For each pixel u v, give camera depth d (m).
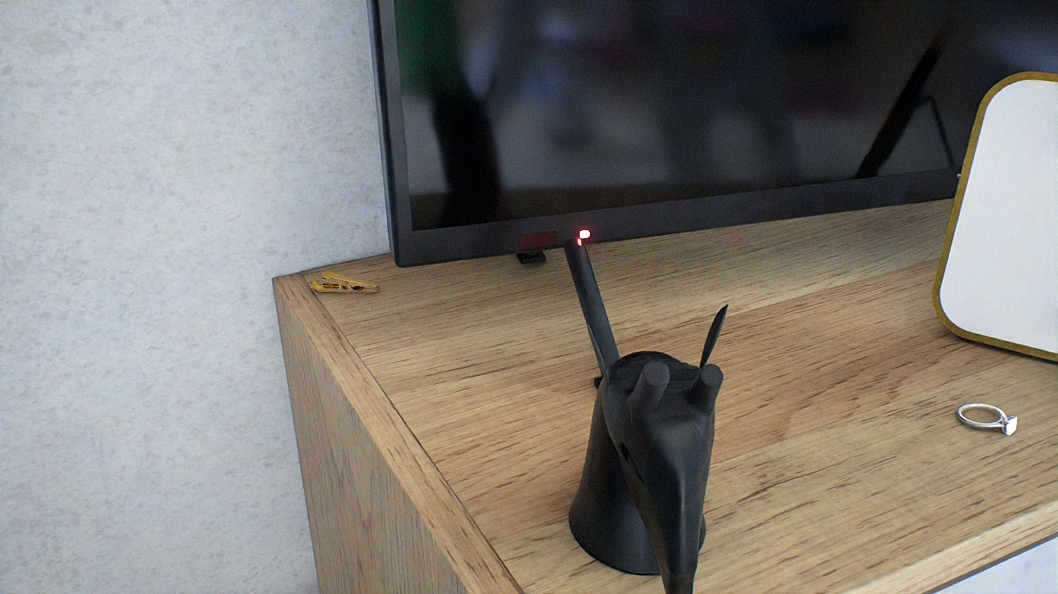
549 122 0.494
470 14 0.462
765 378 0.500
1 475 0.595
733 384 0.495
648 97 0.502
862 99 0.535
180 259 0.593
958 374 0.500
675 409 0.330
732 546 0.389
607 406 0.345
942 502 0.411
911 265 0.615
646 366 0.314
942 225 0.670
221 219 0.595
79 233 0.561
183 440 0.640
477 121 0.485
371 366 0.518
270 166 0.596
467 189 0.498
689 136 0.518
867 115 0.540
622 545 0.379
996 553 0.403
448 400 0.487
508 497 0.419
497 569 0.380
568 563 0.382
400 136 0.479
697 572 0.377
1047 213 0.504
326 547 0.653
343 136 0.609
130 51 0.536
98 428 0.611
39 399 0.587
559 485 0.426
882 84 0.534
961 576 0.406
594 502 0.387
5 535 0.610
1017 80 0.509
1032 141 0.507
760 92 0.517
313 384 0.565
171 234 0.585
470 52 0.469
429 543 0.406
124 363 0.602
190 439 0.642
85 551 0.639
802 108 0.528
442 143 0.485
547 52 0.479
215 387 0.636
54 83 0.526
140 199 0.569
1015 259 0.513
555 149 0.501
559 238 0.524
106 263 0.574
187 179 0.576
